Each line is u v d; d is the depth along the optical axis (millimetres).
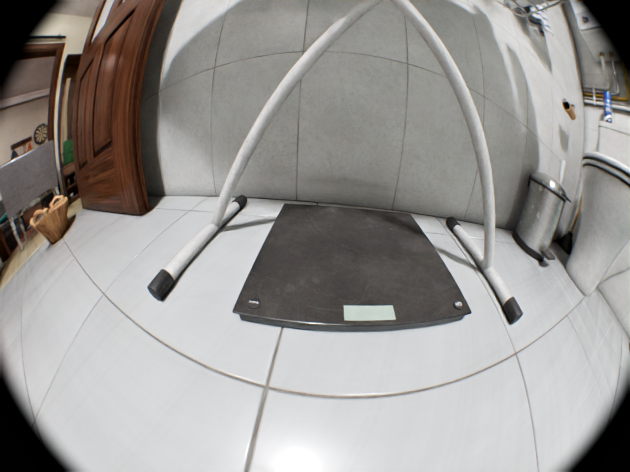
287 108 389
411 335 183
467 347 151
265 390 127
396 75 314
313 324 178
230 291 231
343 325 177
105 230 312
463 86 127
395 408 108
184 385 105
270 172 475
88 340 67
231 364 144
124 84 177
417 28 102
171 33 204
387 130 391
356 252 284
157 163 476
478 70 232
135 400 55
